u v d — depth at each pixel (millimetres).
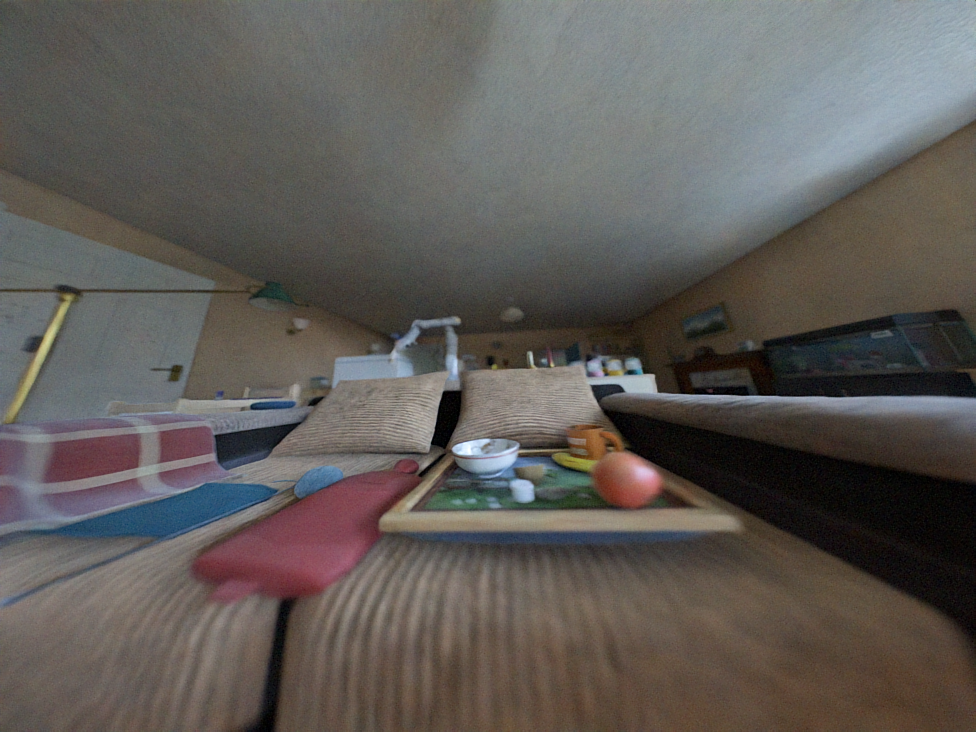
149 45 709
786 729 162
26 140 943
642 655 178
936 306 1160
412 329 1381
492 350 4294
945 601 211
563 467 446
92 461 436
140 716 197
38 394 1042
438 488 382
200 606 226
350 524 303
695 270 2296
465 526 265
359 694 188
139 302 1347
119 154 1011
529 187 1267
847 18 717
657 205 1436
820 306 1589
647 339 3619
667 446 532
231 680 210
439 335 4426
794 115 976
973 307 1069
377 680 189
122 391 1256
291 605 248
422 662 188
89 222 1264
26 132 916
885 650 171
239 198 1255
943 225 1122
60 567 270
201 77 784
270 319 2178
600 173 1203
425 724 177
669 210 1482
